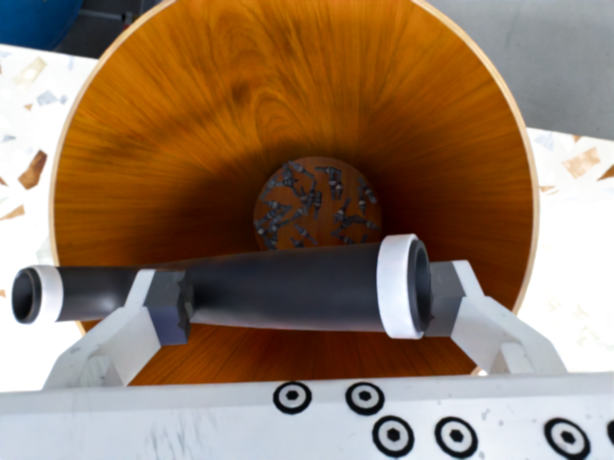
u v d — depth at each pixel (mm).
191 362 283
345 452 82
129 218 299
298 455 81
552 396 90
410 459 81
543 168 585
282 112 413
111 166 272
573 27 1308
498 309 120
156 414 88
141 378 240
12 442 83
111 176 274
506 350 108
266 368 319
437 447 82
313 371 319
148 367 251
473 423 86
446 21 217
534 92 1317
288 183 567
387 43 264
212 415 87
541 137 584
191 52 268
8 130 624
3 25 930
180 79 284
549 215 585
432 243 365
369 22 252
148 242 320
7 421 87
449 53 233
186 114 321
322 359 339
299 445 83
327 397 90
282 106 399
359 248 116
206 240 426
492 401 89
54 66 619
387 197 529
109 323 117
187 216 389
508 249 238
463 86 244
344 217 566
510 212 239
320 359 340
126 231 294
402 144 385
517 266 225
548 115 1316
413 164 389
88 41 1388
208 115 346
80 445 83
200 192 410
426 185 376
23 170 623
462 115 264
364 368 303
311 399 90
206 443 83
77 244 246
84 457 81
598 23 1304
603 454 81
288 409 88
